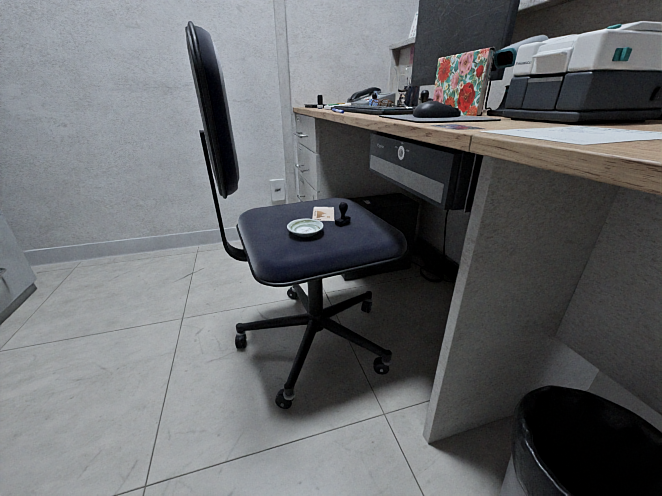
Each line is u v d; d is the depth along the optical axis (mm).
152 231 1687
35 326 1165
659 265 508
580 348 654
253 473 703
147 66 1371
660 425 798
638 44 476
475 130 454
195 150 1574
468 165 487
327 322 1009
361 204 1345
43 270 1546
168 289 1382
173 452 746
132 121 1444
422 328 1137
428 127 507
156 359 1012
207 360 1006
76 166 1457
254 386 914
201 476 698
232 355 1025
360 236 785
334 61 1580
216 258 1646
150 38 1333
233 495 665
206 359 1010
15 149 1365
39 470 713
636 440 524
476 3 846
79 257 1629
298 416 827
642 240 526
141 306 1271
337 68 1599
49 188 1464
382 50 1624
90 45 1288
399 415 828
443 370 646
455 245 1393
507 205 489
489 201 474
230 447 756
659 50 490
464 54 783
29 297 1336
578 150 288
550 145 314
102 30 1278
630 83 504
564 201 523
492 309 596
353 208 984
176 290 1375
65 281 1451
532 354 716
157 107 1448
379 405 856
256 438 775
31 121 1339
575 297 649
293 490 672
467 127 490
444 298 1304
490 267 541
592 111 514
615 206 557
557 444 606
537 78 566
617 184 261
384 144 690
